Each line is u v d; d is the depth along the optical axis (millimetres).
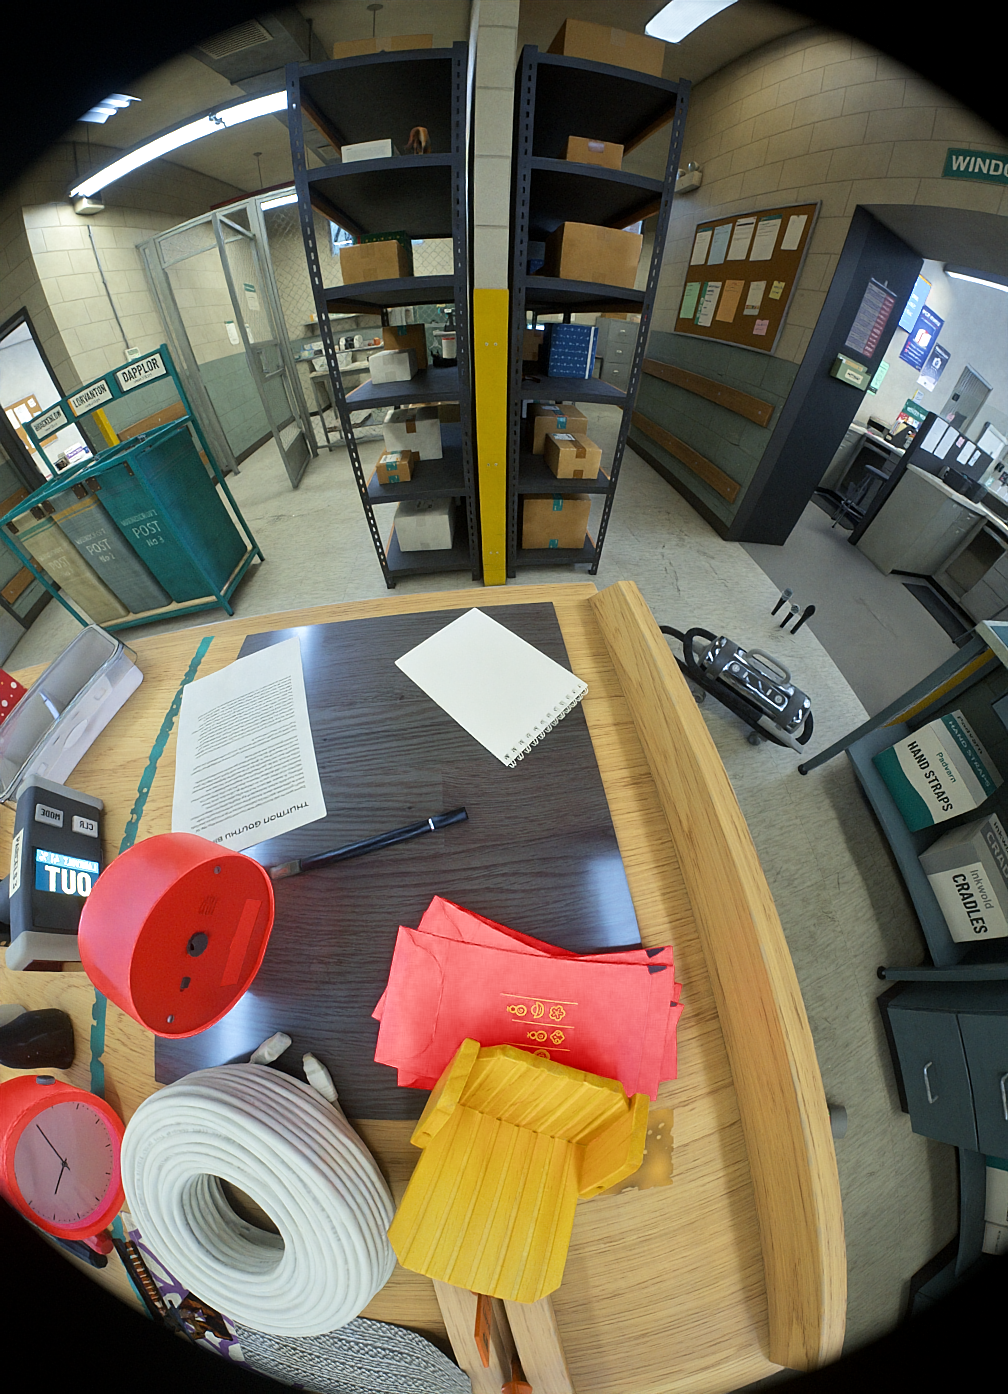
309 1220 57
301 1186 67
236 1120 79
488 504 1341
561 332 1133
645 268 3352
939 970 540
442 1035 148
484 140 351
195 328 1825
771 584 1924
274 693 287
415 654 315
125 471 844
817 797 1128
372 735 271
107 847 187
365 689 296
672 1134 123
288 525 2085
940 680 639
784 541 2227
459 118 302
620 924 201
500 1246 64
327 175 366
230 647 322
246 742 257
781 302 1115
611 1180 88
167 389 1771
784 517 2043
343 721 276
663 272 1880
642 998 160
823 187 538
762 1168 93
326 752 259
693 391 2054
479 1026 152
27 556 1393
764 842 1034
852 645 1664
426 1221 69
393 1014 152
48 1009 91
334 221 614
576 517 1603
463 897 207
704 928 190
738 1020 146
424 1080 138
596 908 207
